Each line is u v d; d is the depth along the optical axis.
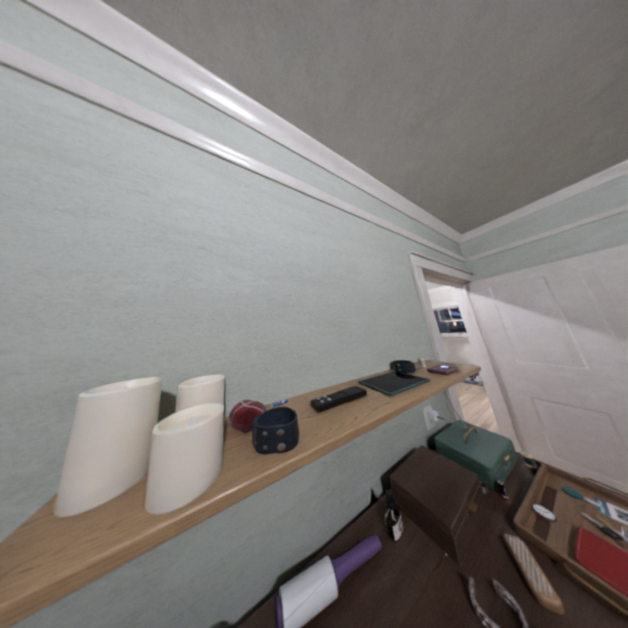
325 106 0.589
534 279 1.099
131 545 0.137
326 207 0.703
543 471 0.478
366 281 0.712
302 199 0.640
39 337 0.257
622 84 0.583
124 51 0.427
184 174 0.435
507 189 1.020
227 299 0.410
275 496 0.357
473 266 1.480
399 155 0.775
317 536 0.377
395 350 0.691
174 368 0.327
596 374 0.904
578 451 0.957
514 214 1.239
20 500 0.217
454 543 0.323
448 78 0.541
